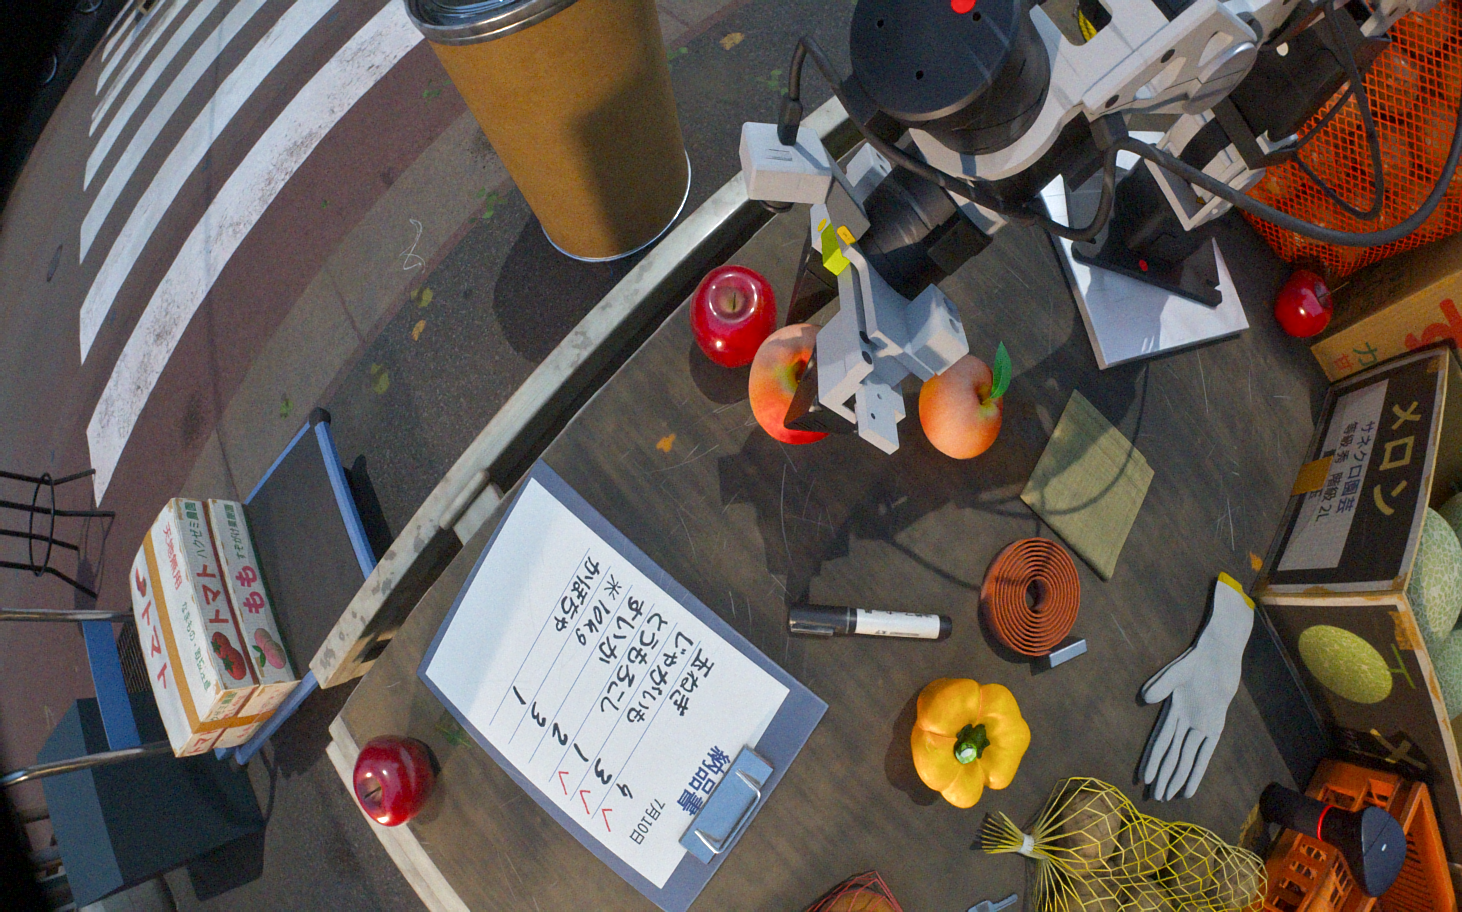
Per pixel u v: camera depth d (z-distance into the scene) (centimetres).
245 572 80.8
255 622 77.9
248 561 83.0
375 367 115.2
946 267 22.7
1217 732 37.6
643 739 39.8
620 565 41.9
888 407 23.6
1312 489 39.5
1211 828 37.8
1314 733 38.6
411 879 40.4
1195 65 12.7
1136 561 42.1
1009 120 14.7
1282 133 23.3
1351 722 32.9
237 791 91.6
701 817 38.2
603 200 97.5
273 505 89.3
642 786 39.2
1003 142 16.0
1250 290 46.6
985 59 12.1
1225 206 36.1
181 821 70.0
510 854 38.6
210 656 63.0
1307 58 18.3
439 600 42.0
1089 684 40.6
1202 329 44.0
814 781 39.8
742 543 42.7
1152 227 40.1
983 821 39.0
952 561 42.3
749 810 37.3
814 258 31.2
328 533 88.3
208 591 68.7
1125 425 44.0
